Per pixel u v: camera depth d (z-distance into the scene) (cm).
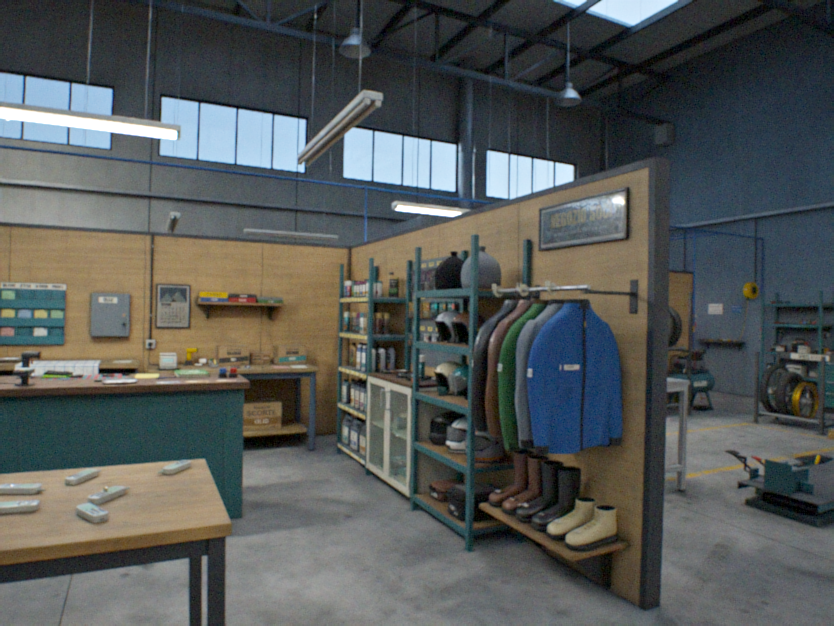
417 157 1147.4
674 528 371.6
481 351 298.7
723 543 346.1
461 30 1046.3
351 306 649.9
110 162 901.8
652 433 265.9
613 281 289.6
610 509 279.8
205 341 587.1
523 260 352.4
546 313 273.7
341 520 379.0
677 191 1164.1
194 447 365.2
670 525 377.1
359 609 263.9
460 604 270.4
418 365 402.0
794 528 370.3
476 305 333.8
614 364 274.6
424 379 427.4
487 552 331.6
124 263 552.9
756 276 1006.6
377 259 581.2
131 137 915.3
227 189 983.7
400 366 524.8
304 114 1043.9
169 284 569.4
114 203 904.9
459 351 346.3
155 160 931.8
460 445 366.8
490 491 357.4
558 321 259.2
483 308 399.8
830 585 288.3
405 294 518.1
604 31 1035.9
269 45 1014.4
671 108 1179.2
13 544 144.9
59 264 527.8
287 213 1030.7
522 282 352.9
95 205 892.7
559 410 261.0
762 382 739.6
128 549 156.5
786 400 732.9
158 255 566.7
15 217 843.8
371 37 1082.4
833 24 761.2
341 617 256.4
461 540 349.0
